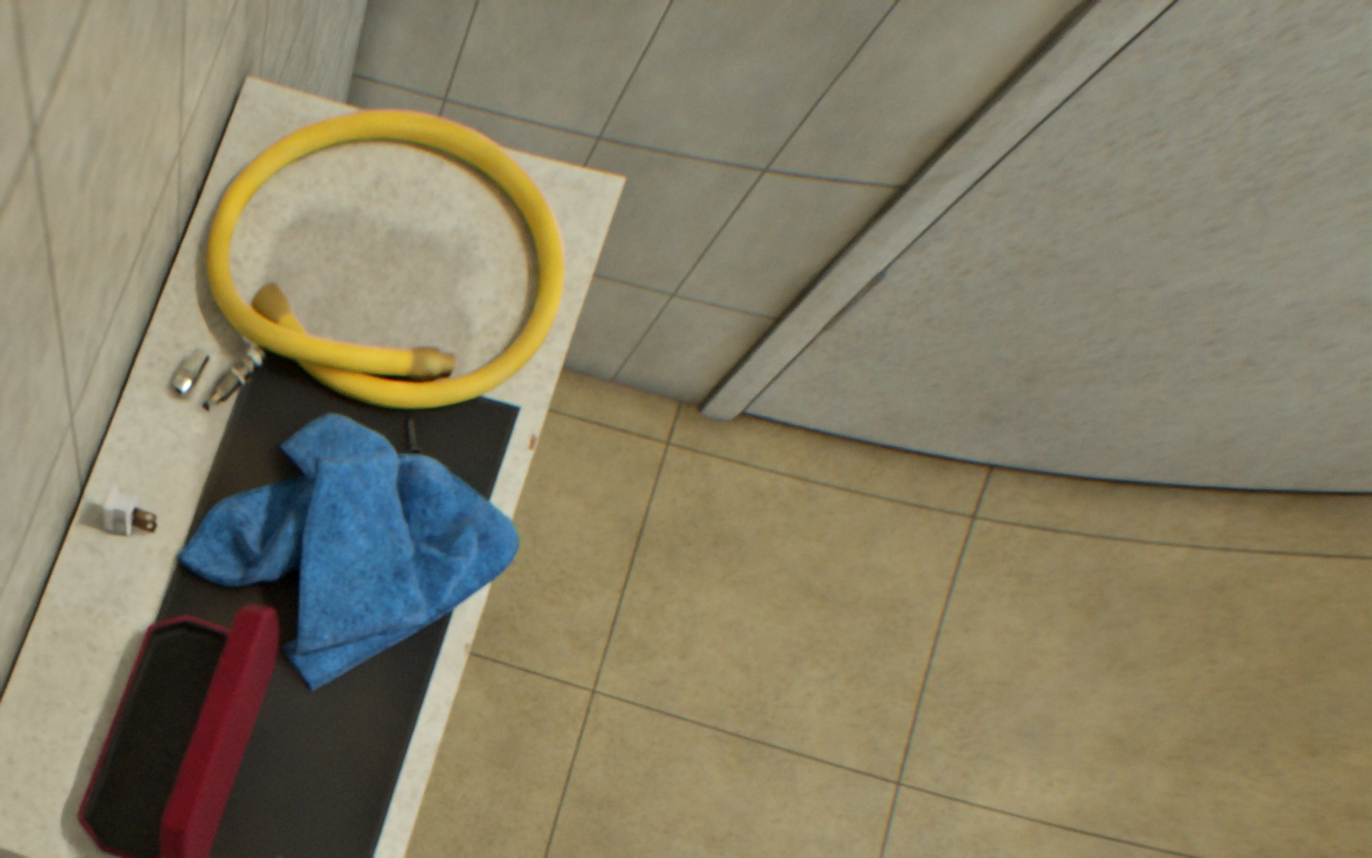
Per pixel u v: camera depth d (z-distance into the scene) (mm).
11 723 682
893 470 1719
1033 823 1597
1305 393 1549
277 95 781
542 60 1320
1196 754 1617
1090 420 1608
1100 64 1247
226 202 744
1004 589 1674
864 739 1626
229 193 746
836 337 1558
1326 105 1284
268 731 675
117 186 576
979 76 1257
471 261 752
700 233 1462
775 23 1238
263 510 703
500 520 678
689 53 1275
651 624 1668
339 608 657
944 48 1240
